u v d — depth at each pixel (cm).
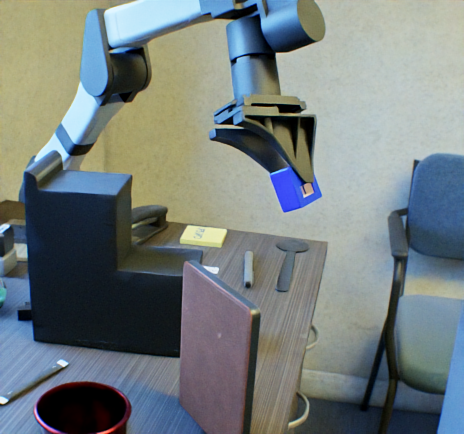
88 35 91.0
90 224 77.0
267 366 81.6
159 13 84.6
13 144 139.6
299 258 117.5
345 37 170.0
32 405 69.5
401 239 145.8
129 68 93.4
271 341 87.8
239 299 59.0
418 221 171.0
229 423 62.7
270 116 73.9
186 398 70.5
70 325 81.8
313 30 73.2
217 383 63.8
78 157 104.9
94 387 61.2
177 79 182.9
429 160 164.1
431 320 156.7
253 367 59.2
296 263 115.1
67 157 103.5
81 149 102.9
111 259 78.3
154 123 188.1
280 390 76.4
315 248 122.8
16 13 132.0
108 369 78.2
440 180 164.6
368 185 180.4
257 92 75.8
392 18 165.9
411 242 174.4
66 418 61.3
